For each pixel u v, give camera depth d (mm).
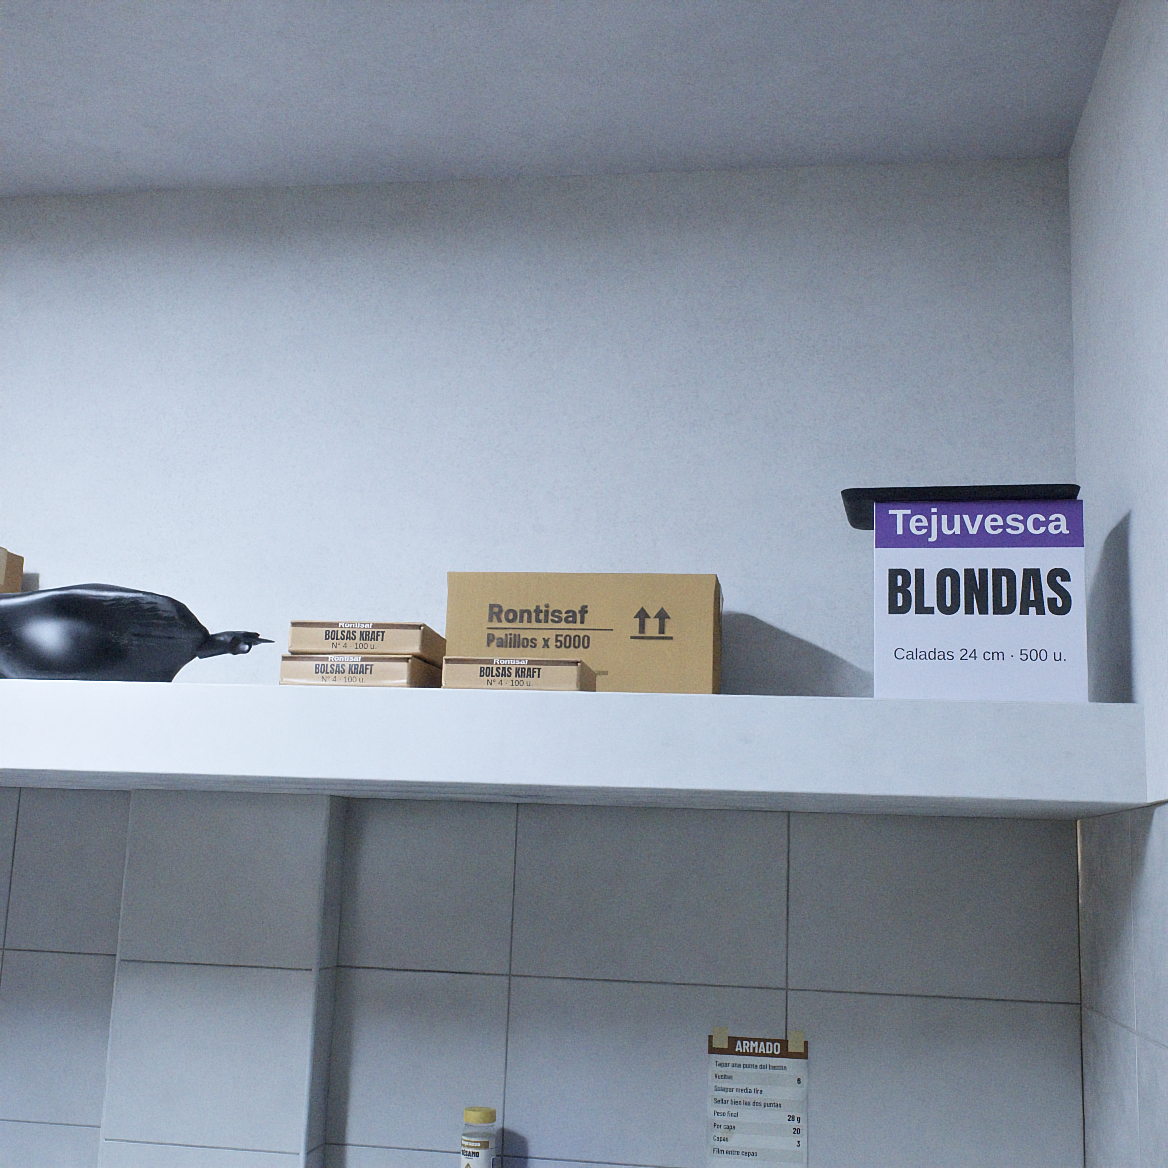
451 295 2565
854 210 2478
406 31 2141
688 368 2472
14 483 2630
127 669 2074
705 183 2529
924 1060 2342
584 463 2469
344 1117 2468
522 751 1919
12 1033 2586
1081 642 1867
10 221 2733
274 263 2631
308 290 2610
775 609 2373
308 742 1959
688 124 2380
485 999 2468
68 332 2670
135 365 2636
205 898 2474
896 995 2368
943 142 2407
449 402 2528
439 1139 2437
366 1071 2477
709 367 2466
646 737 1900
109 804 2637
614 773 1897
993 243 2429
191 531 2559
